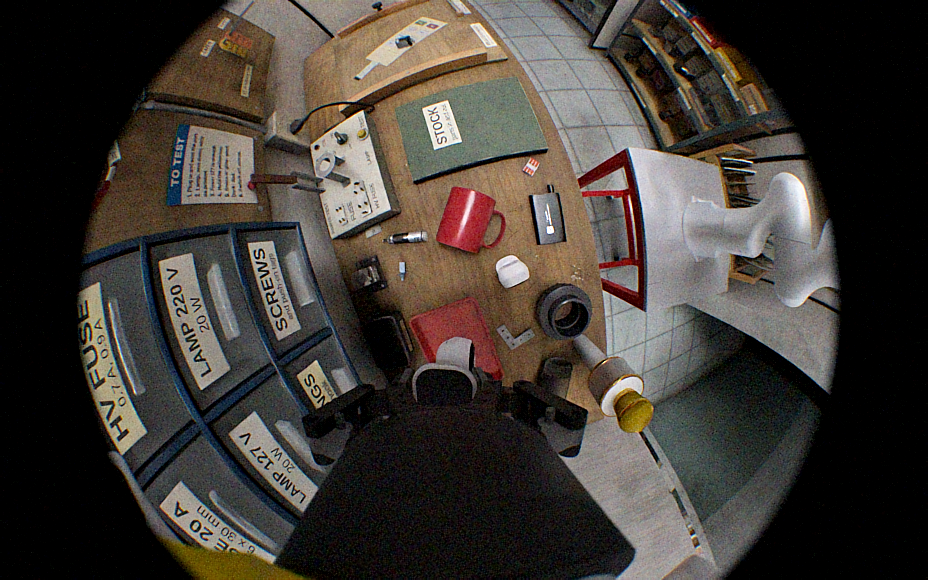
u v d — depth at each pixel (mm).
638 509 221
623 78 716
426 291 455
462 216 327
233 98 118
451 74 305
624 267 1179
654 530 148
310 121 361
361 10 283
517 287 428
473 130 333
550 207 361
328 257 440
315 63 290
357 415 103
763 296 377
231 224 104
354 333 474
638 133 872
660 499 207
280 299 153
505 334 455
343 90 321
